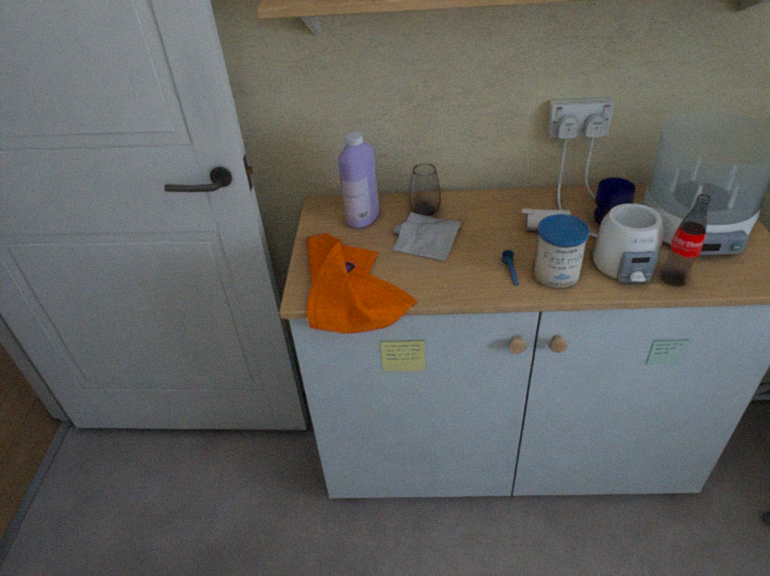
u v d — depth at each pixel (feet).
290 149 5.138
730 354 4.479
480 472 5.590
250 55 4.615
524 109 4.864
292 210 5.550
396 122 4.958
